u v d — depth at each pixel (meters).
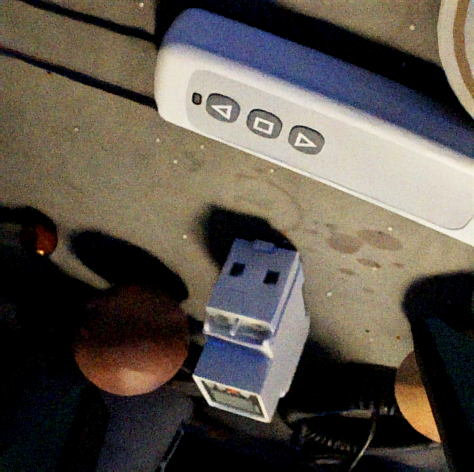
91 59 0.262
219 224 0.338
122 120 0.291
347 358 0.426
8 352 0.410
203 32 0.208
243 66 0.205
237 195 0.310
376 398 0.431
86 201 0.369
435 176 0.213
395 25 0.196
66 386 0.460
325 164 0.229
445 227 0.233
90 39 0.251
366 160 0.219
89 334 0.390
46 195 0.380
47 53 0.267
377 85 0.209
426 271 0.307
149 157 0.309
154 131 0.290
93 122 0.300
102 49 0.254
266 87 0.206
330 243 0.317
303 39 0.215
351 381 0.427
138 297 0.397
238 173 0.295
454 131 0.205
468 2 0.166
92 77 0.237
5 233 0.413
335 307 0.371
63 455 0.078
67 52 0.263
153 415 0.479
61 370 0.465
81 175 0.346
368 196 0.235
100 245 0.412
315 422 0.522
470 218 0.224
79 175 0.346
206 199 0.323
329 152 0.223
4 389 0.401
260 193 0.302
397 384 0.324
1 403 0.399
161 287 0.433
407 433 0.464
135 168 0.321
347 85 0.206
